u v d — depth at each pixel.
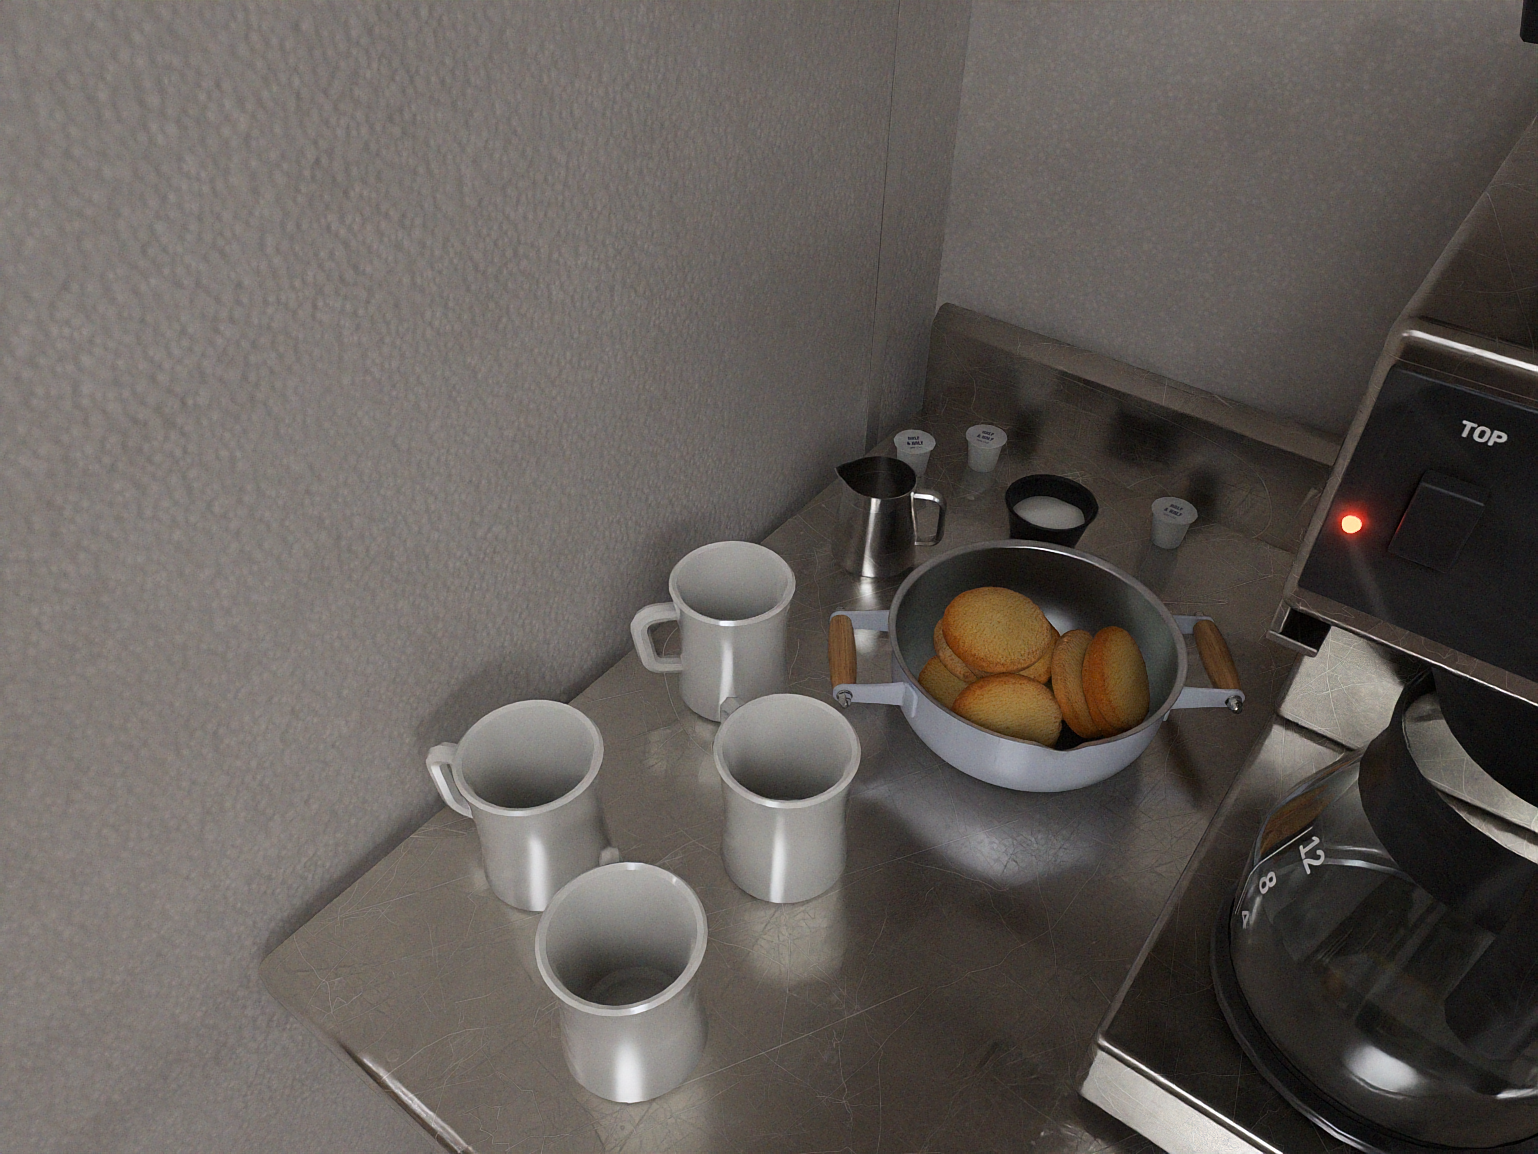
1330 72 0.750
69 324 0.426
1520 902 0.324
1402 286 0.793
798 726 0.659
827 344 0.906
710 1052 0.592
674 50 0.629
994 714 0.707
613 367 0.699
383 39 0.483
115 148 0.414
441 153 0.531
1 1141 0.558
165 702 0.531
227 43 0.431
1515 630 0.304
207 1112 0.675
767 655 0.732
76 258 0.419
